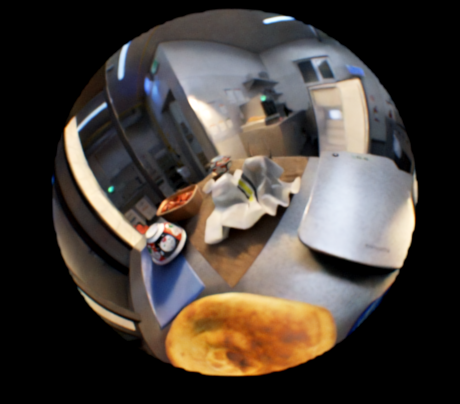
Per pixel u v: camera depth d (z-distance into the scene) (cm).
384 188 7.0
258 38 84.0
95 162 161.6
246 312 7.7
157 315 9.8
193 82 98.8
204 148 158.0
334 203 11.6
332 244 8.3
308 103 195.0
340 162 16.5
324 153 21.4
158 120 201.1
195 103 110.6
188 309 8.8
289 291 9.9
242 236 20.3
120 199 242.2
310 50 74.3
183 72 84.6
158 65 73.5
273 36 70.6
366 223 7.0
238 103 155.6
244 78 151.8
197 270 17.6
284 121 125.4
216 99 126.9
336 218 10.1
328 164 17.9
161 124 204.4
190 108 114.0
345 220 9.2
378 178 8.7
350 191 11.2
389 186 6.2
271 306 7.4
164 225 22.3
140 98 156.4
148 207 242.3
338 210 10.6
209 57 95.5
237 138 167.8
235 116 156.9
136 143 251.7
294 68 146.5
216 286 14.1
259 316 6.8
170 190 305.7
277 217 20.3
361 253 5.5
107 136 142.2
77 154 15.3
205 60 94.4
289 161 34.8
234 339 5.3
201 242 23.0
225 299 9.4
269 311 6.9
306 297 8.2
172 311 10.8
